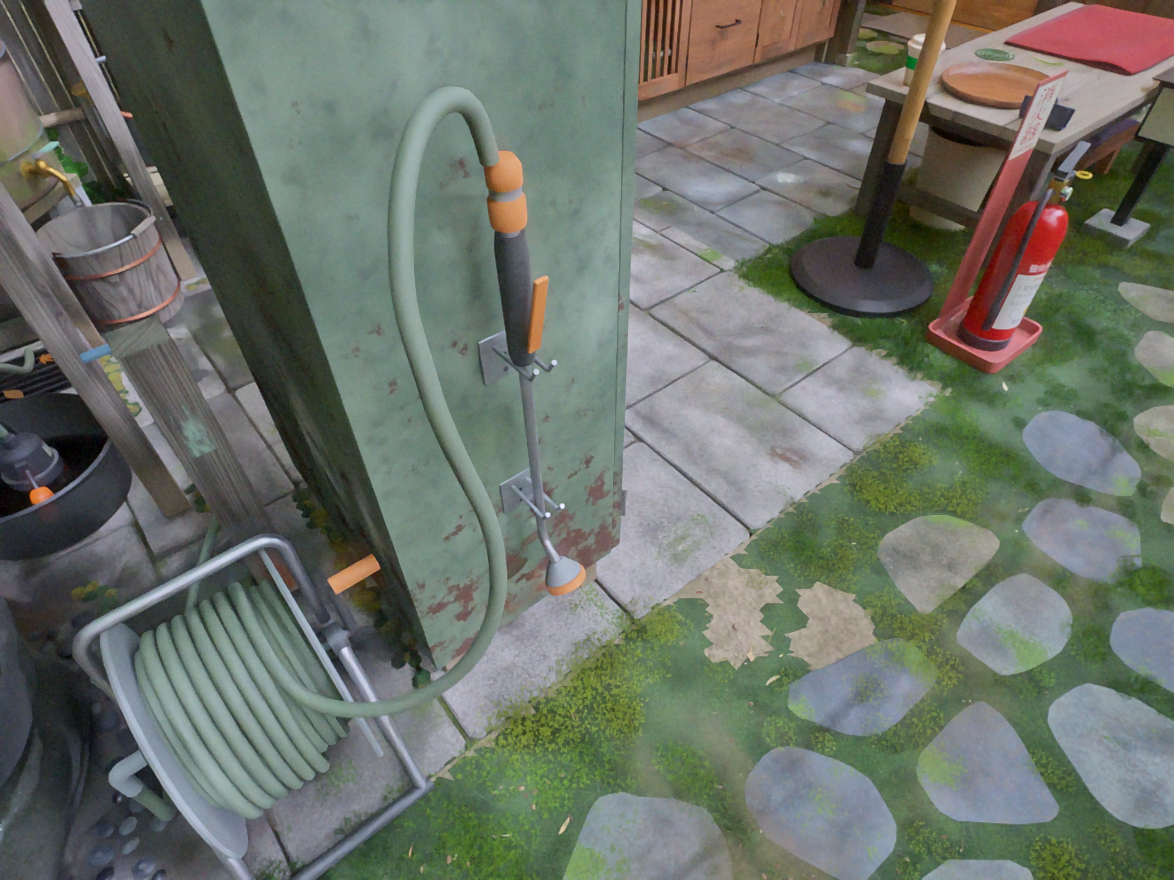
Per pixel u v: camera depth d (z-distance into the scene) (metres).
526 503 0.945
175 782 0.781
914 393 1.704
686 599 1.317
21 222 1.579
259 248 0.674
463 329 0.753
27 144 1.701
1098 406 1.662
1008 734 1.135
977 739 1.130
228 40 0.474
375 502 0.832
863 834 1.038
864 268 1.993
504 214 0.628
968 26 3.624
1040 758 1.110
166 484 1.418
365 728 0.878
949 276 2.027
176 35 0.543
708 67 2.828
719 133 2.780
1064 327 1.871
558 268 0.791
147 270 1.836
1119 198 2.355
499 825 1.050
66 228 1.866
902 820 1.051
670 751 1.125
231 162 0.597
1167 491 1.481
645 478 1.527
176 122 0.711
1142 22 2.269
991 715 1.157
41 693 0.995
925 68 1.621
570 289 0.822
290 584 1.322
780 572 1.355
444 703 1.205
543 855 1.025
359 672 1.012
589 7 0.631
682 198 2.399
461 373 0.788
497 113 0.633
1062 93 1.904
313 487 1.334
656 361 1.801
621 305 0.902
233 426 1.656
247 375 1.783
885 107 2.055
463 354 0.773
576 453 1.026
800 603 1.310
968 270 1.771
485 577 1.061
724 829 1.042
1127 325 1.876
